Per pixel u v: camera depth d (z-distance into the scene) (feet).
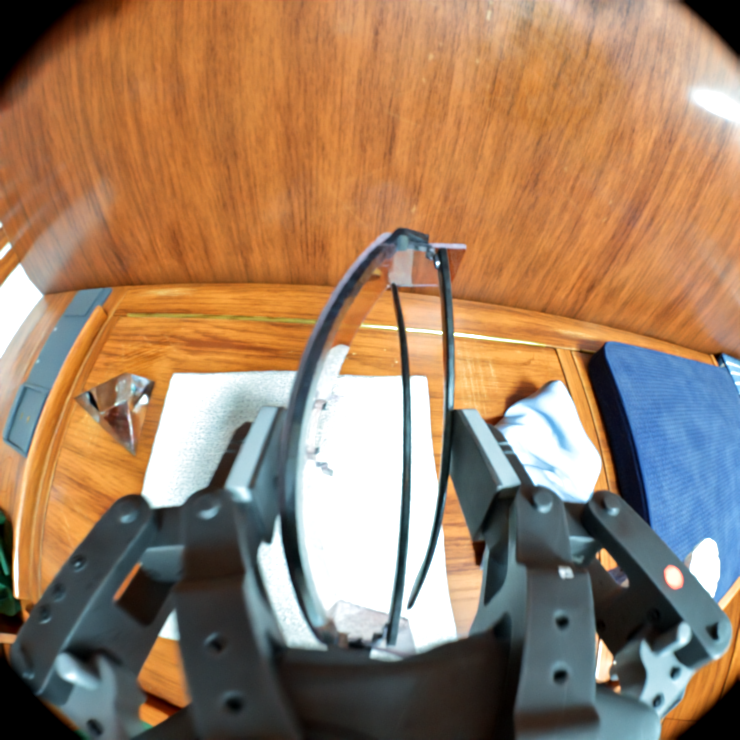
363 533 0.767
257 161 0.846
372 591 0.670
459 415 0.291
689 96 0.285
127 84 0.428
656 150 0.579
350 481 0.852
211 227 1.061
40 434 0.652
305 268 1.270
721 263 0.853
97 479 0.705
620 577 0.427
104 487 0.698
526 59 0.485
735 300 1.011
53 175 0.585
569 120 0.630
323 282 1.337
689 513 0.637
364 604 0.646
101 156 0.641
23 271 0.969
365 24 0.450
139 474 0.761
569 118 0.623
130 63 0.355
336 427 0.945
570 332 1.344
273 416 0.269
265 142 0.788
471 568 0.731
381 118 0.737
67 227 0.863
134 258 1.135
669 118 0.432
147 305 1.186
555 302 1.353
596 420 1.058
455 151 0.819
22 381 0.814
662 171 0.640
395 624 0.231
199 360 1.045
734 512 0.578
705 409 0.942
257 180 0.911
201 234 1.083
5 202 0.496
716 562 0.219
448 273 0.349
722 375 1.172
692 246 0.863
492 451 0.238
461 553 0.758
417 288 1.352
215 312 1.190
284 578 0.666
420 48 0.518
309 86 0.631
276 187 0.943
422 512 0.810
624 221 0.901
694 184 0.603
